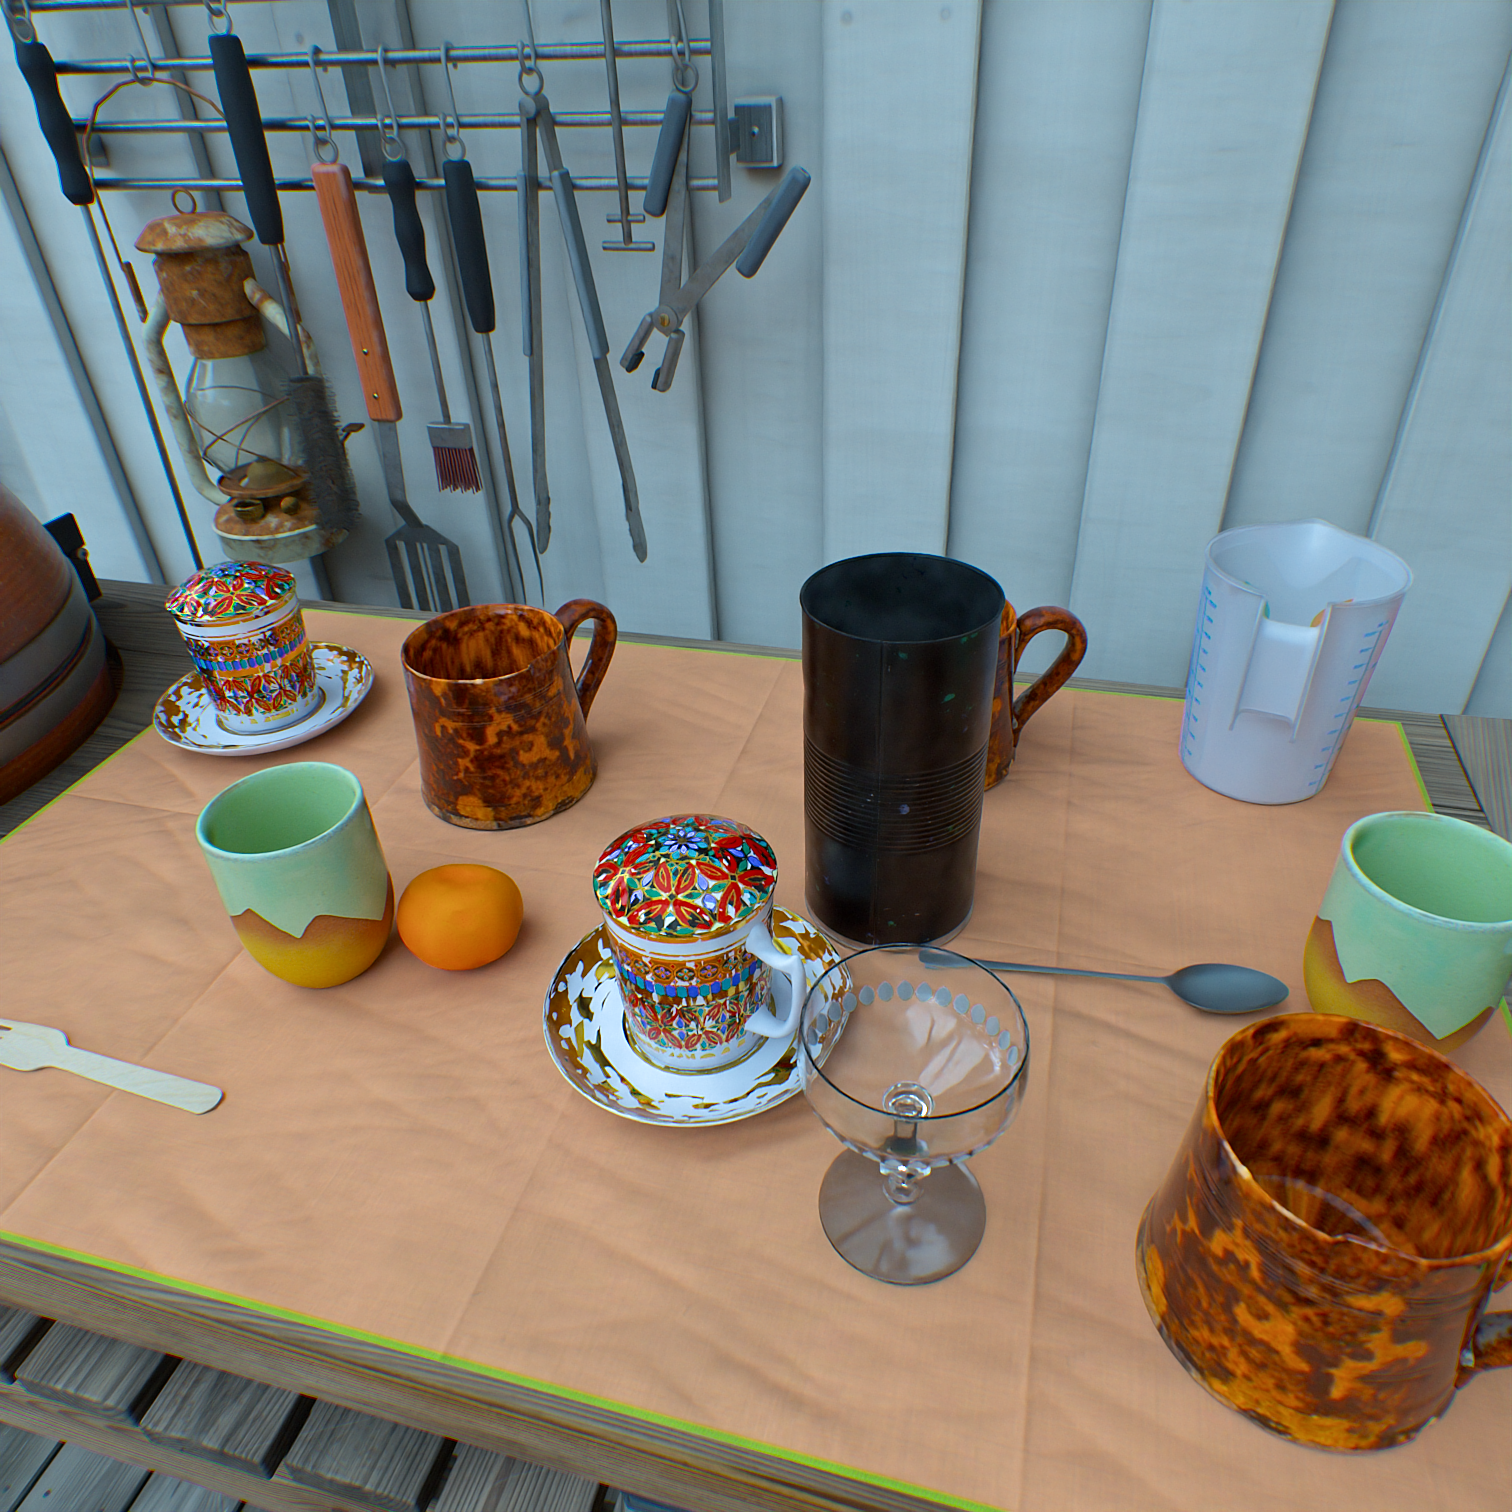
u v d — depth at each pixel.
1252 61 0.761
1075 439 0.958
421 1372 0.459
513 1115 0.536
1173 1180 0.433
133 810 0.756
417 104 0.933
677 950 0.491
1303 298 0.852
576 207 0.884
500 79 0.917
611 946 0.521
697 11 0.852
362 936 0.589
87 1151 0.528
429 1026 0.585
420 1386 0.543
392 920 0.619
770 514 1.075
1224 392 0.885
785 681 0.867
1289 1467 0.398
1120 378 0.899
